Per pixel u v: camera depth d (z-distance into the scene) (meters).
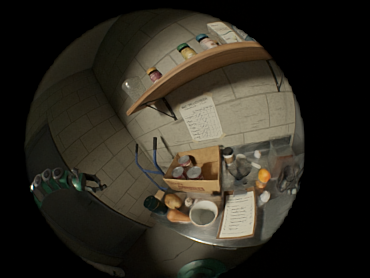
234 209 0.201
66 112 0.415
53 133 0.305
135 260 0.348
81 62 0.280
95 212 0.551
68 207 0.313
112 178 0.758
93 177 0.270
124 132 0.939
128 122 0.859
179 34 0.147
